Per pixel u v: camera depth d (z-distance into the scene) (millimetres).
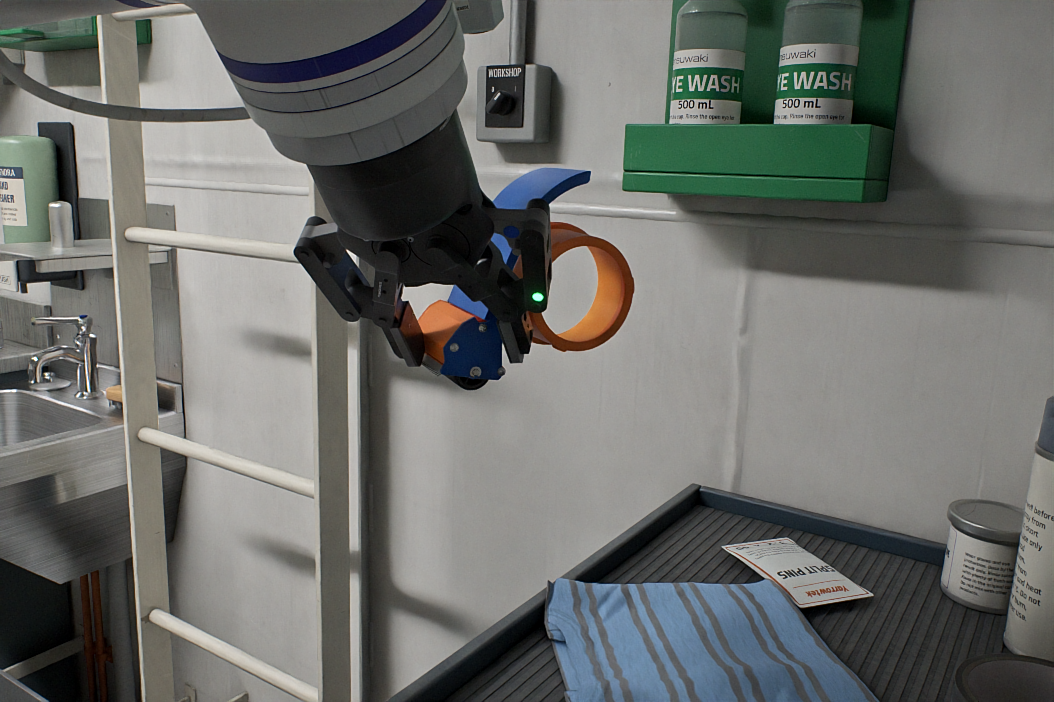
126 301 1203
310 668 1392
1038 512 633
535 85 954
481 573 1156
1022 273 753
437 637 1221
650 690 580
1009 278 759
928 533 830
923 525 832
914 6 767
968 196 767
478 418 1117
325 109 337
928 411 813
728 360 915
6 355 1619
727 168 787
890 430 835
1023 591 648
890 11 773
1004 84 738
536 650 641
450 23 352
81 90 1494
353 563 1220
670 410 962
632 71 925
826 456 873
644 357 970
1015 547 705
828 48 739
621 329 981
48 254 1260
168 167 1393
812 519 870
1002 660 546
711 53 795
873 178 746
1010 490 785
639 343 971
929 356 805
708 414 938
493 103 960
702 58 798
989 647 668
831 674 599
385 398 1204
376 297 465
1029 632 644
